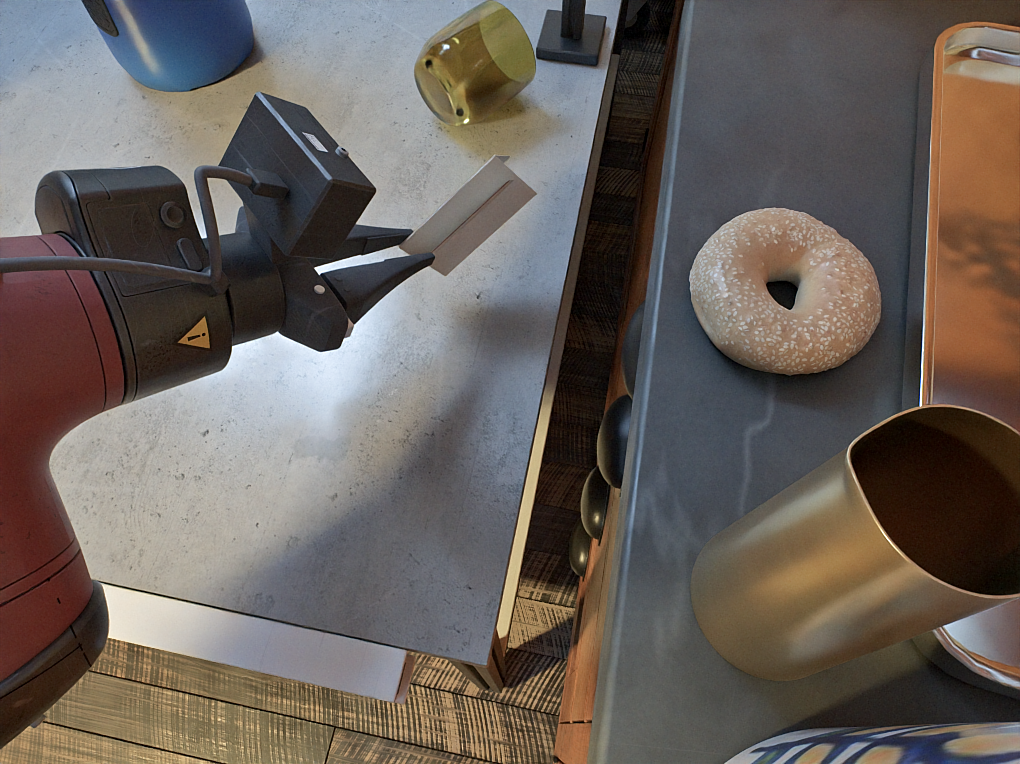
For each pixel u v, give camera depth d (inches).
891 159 14.42
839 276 11.88
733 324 11.61
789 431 11.64
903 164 14.35
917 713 9.66
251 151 12.72
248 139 12.73
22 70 25.72
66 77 25.51
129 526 17.69
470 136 23.84
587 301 55.85
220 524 17.68
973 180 13.81
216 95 24.95
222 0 23.39
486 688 40.72
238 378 19.62
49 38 26.53
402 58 25.73
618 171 62.21
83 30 26.72
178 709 42.50
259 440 18.73
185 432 18.87
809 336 11.37
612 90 54.02
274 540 17.47
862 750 6.38
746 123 14.95
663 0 73.20
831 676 9.89
